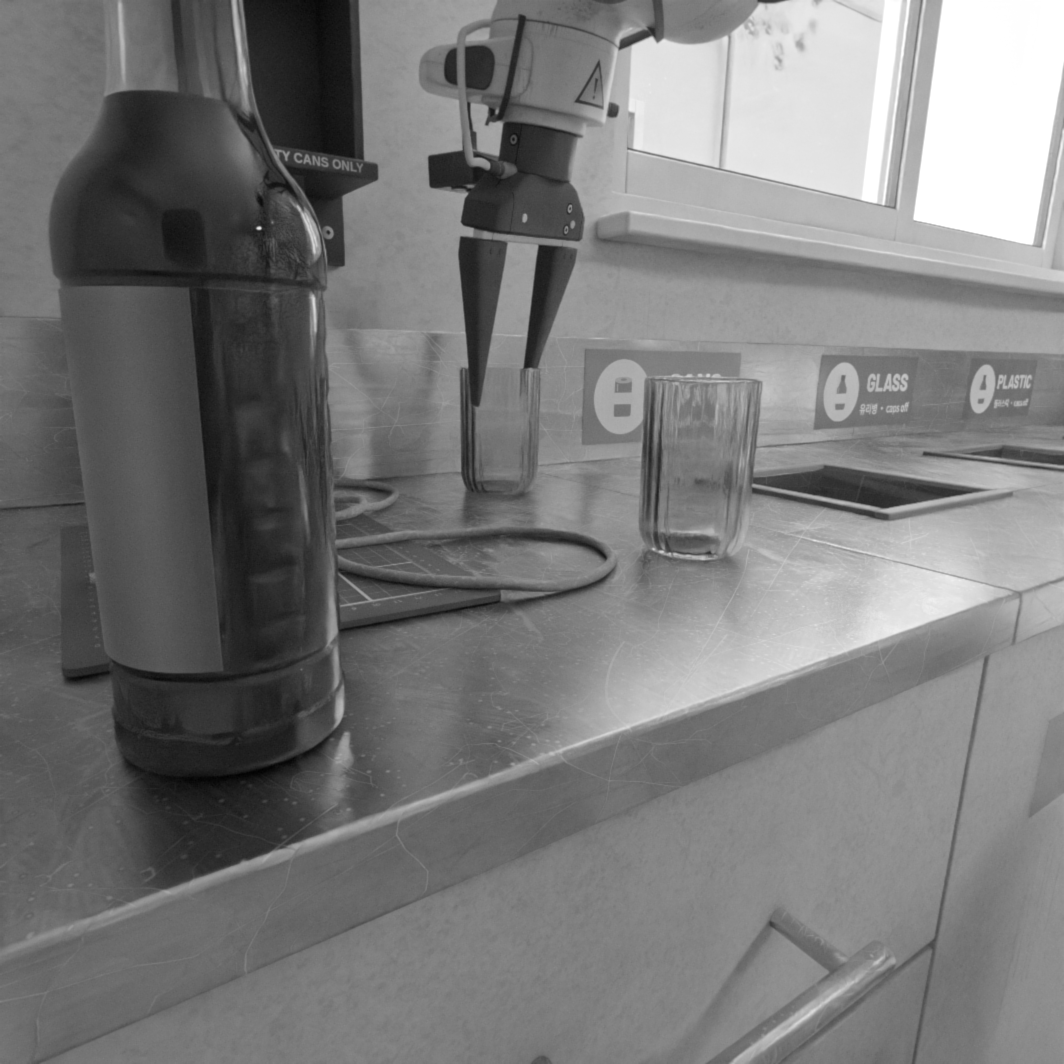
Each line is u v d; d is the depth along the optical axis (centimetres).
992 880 46.8
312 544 20.1
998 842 46.0
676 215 90.5
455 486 63.5
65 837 17.4
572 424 77.5
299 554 19.7
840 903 35.7
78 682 25.4
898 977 41.6
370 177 52.3
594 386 78.0
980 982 49.7
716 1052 32.0
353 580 36.0
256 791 19.4
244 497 18.3
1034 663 43.2
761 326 93.0
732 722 25.8
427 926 21.3
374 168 52.3
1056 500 62.6
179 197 16.4
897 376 109.5
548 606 33.9
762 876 31.1
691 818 27.4
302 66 56.8
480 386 56.6
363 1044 20.9
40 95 48.9
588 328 78.0
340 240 61.1
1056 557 44.3
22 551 41.1
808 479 77.3
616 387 79.7
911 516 55.0
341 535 44.6
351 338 62.4
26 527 46.5
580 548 44.1
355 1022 20.6
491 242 50.5
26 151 49.1
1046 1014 60.6
